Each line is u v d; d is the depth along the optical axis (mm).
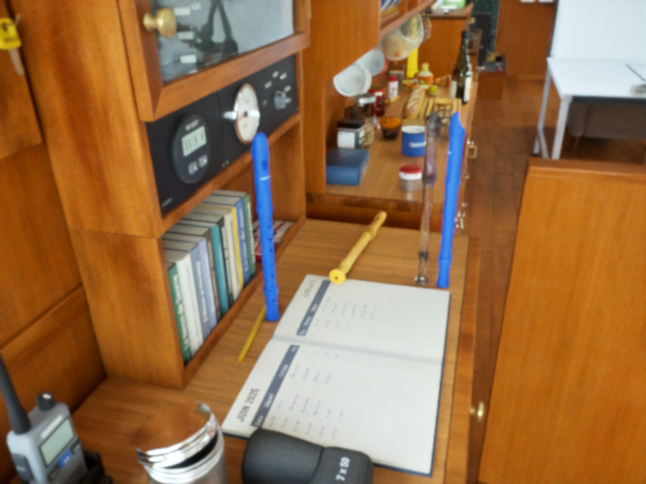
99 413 753
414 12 1806
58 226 706
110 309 751
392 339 867
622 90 3080
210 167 801
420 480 646
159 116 611
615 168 1123
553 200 1178
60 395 745
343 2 1253
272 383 783
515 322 1338
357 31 1273
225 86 819
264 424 716
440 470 658
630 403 1350
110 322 763
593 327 1286
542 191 1176
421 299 968
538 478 1541
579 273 1236
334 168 1523
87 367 793
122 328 762
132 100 594
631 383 1324
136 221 668
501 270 2814
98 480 636
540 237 1223
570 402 1398
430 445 679
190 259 800
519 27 6819
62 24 575
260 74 942
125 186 649
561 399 1401
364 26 1264
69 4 563
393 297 976
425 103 2223
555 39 4037
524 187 1184
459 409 744
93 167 649
